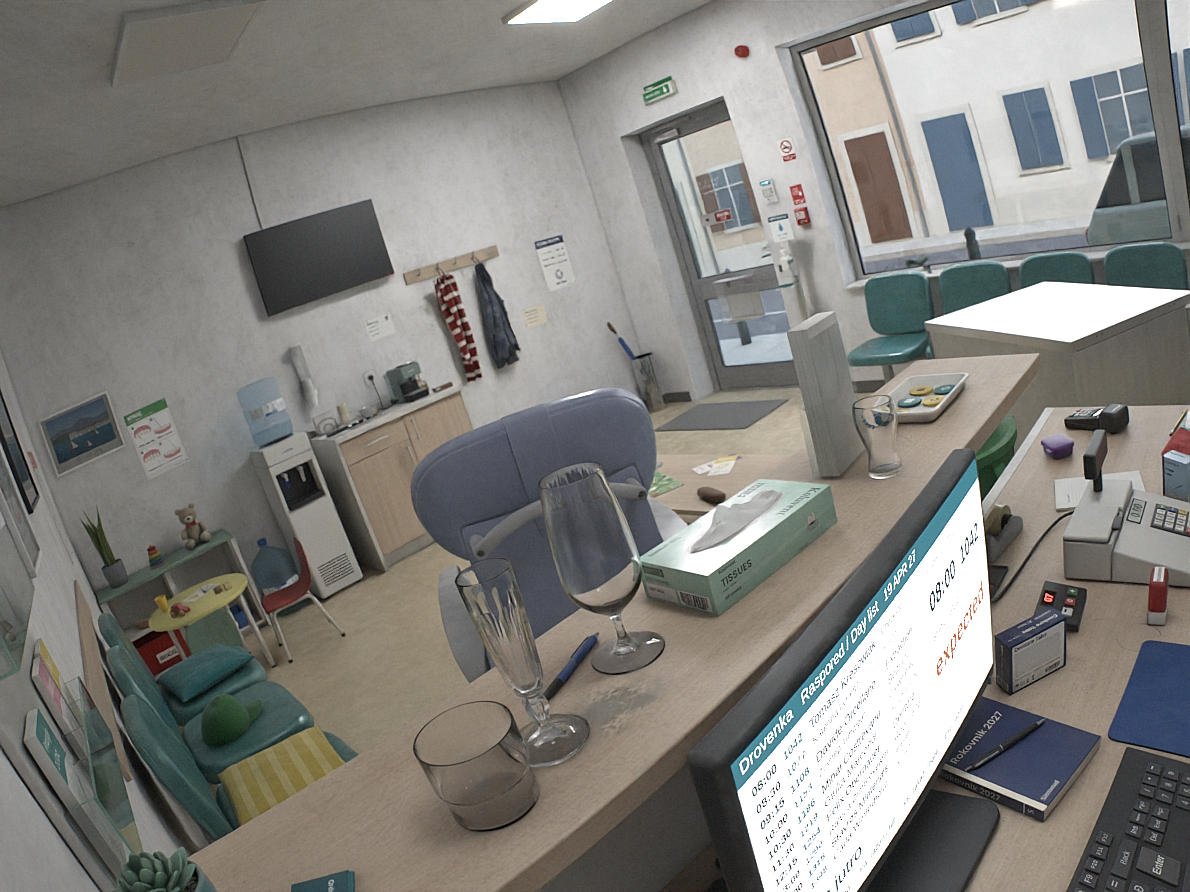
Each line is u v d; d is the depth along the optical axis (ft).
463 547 5.756
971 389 3.889
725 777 1.531
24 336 11.373
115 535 12.686
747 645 2.305
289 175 14.987
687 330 20.648
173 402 13.531
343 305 15.971
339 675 11.051
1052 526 4.261
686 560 2.657
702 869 2.774
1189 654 2.728
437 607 12.601
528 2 12.291
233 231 14.236
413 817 1.916
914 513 2.311
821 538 2.840
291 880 1.720
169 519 13.464
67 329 11.972
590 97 19.171
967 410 3.608
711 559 2.601
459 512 5.633
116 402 12.723
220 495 14.199
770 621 2.396
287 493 14.310
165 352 13.391
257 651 12.833
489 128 18.348
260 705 7.434
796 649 1.832
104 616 7.999
